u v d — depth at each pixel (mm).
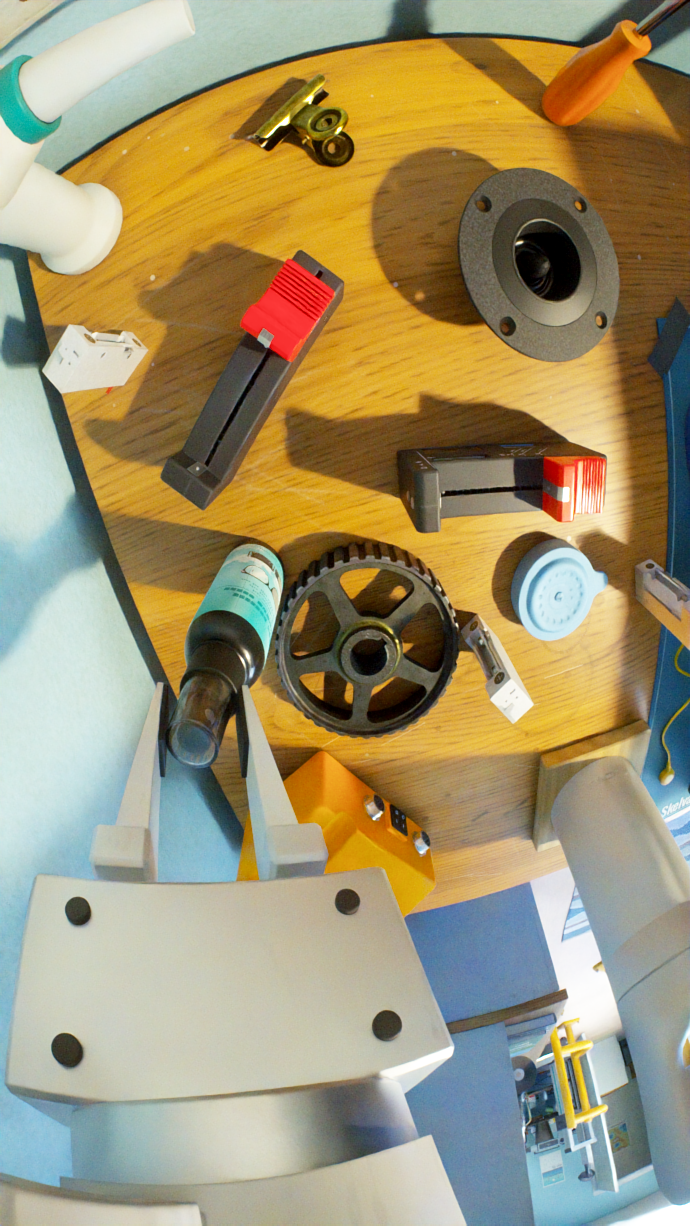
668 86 116
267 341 167
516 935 876
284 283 166
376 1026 66
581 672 308
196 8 100
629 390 222
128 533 269
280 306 170
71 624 259
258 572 233
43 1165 85
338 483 256
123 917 76
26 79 57
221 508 262
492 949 870
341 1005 70
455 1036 723
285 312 171
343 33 147
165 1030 58
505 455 208
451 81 149
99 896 78
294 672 286
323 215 192
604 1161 2077
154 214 188
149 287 207
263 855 113
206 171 178
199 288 209
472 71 144
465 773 349
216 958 74
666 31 82
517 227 157
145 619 294
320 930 85
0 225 114
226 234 196
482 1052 671
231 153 174
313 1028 65
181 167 176
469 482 210
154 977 67
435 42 136
